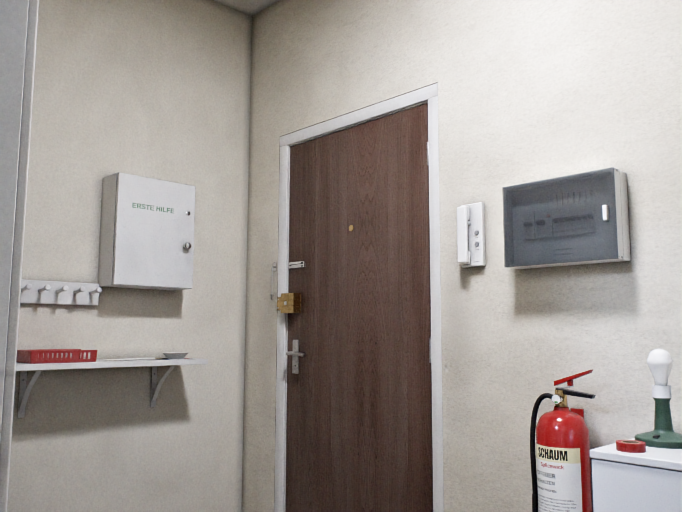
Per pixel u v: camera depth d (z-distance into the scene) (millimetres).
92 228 2679
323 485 2701
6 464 828
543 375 2011
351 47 2783
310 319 2850
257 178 3202
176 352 2826
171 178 2956
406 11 2566
